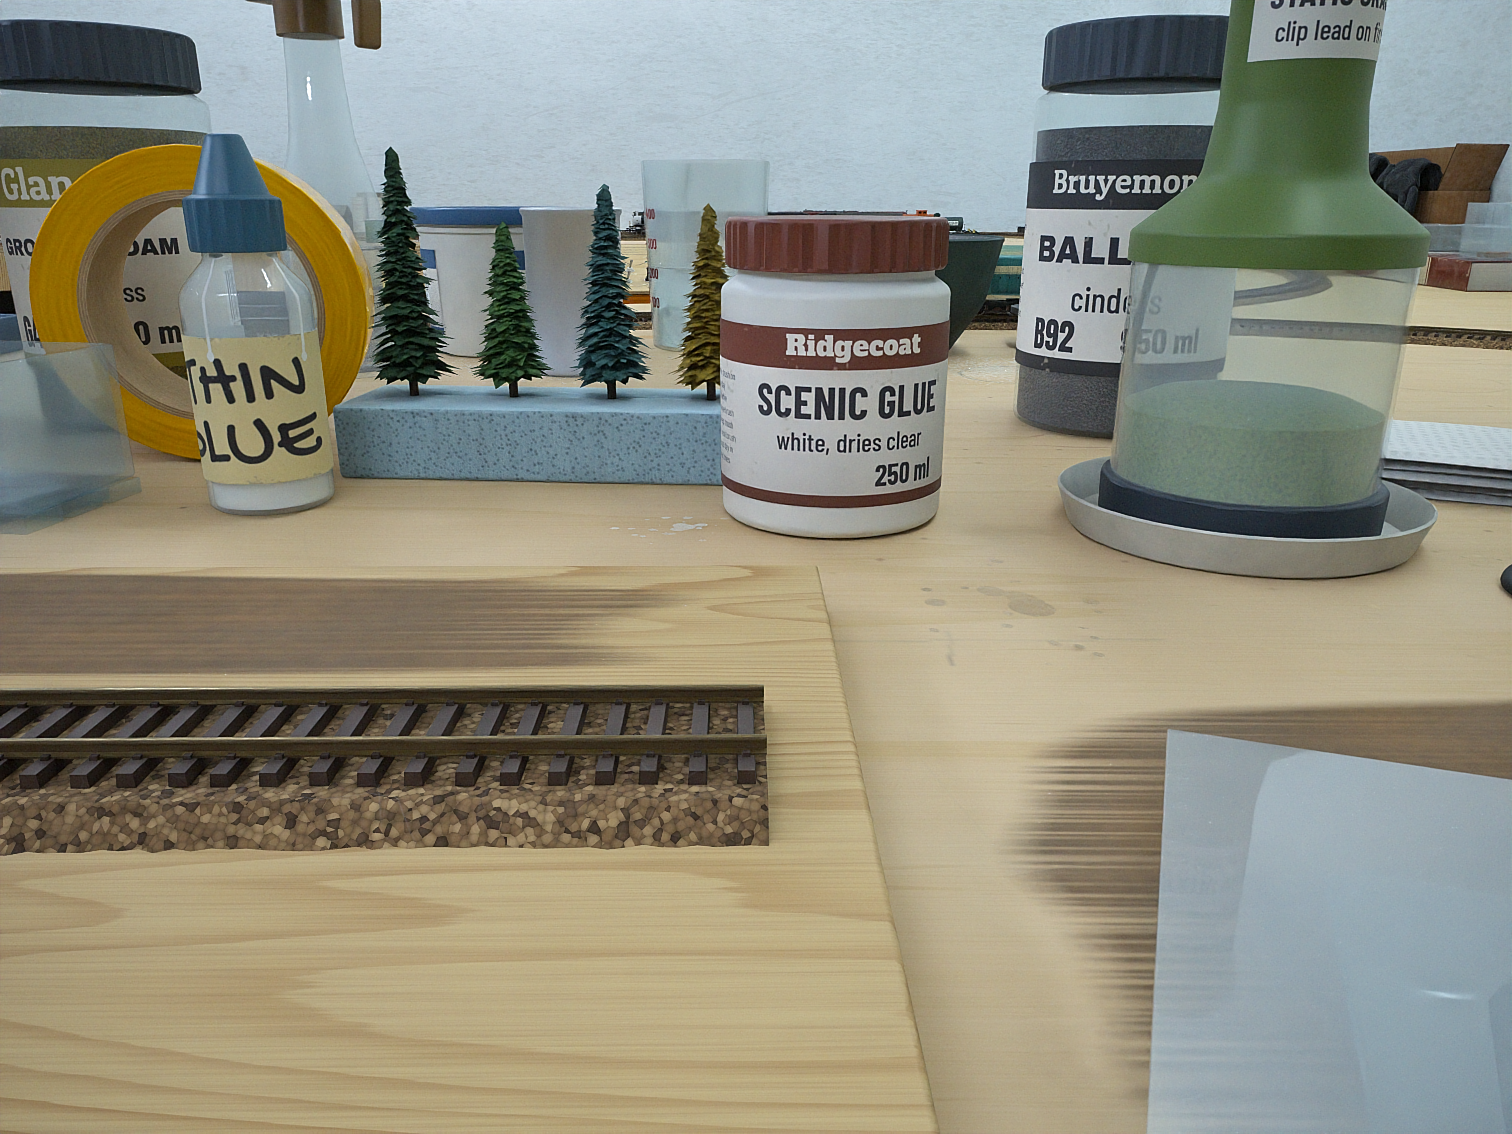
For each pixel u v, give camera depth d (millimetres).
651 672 207
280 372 339
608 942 132
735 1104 109
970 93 2895
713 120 2923
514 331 392
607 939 133
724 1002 122
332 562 308
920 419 323
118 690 177
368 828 152
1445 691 228
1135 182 427
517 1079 112
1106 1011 139
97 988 124
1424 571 302
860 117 2916
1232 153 297
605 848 151
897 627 262
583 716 176
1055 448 448
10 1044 116
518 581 256
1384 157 1553
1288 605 276
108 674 206
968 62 2872
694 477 388
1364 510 303
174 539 328
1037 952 149
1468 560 311
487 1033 118
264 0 584
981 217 2992
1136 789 190
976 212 2988
